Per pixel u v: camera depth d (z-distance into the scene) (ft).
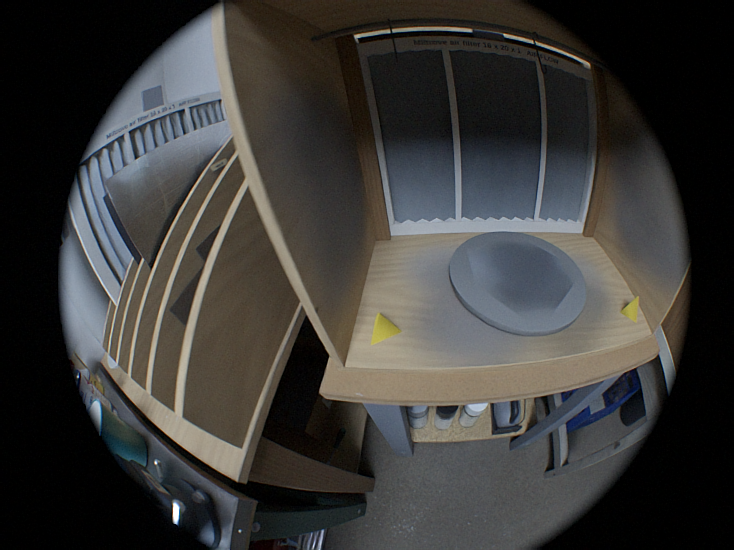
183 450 1.517
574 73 0.664
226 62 0.289
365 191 1.471
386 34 0.894
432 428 2.434
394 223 1.690
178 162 0.908
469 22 0.474
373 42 0.883
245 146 0.435
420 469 2.480
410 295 1.265
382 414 1.340
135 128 0.667
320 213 0.822
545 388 0.762
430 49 0.886
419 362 0.962
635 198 0.746
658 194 0.498
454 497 2.053
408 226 1.673
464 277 1.200
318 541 1.496
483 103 1.054
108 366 0.886
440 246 1.552
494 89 0.986
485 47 0.783
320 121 0.792
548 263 1.155
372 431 3.029
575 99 0.811
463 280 1.185
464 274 1.217
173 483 0.377
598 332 0.816
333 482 1.271
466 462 2.415
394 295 1.285
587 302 0.965
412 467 2.523
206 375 0.538
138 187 0.677
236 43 0.281
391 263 1.498
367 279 1.420
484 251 1.333
